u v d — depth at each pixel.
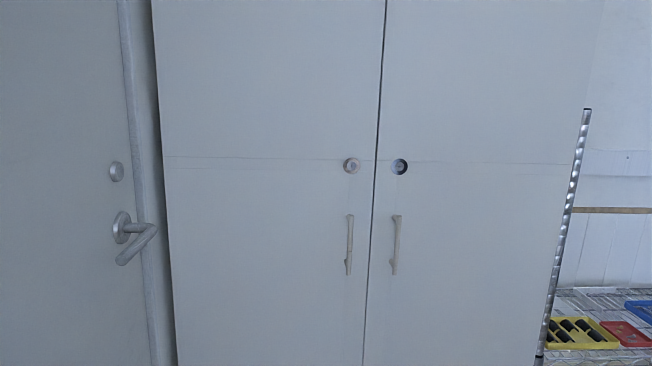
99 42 0.517
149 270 0.677
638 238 1.311
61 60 0.436
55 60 0.425
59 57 0.432
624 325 1.082
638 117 1.205
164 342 0.779
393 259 0.739
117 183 0.575
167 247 0.788
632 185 1.262
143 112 0.657
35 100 0.394
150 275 0.680
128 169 0.611
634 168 1.215
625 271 1.341
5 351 0.358
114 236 0.565
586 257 1.316
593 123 1.200
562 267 1.320
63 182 0.443
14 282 0.369
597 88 1.173
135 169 0.630
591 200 1.266
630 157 1.204
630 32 1.137
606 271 1.335
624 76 1.169
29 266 0.389
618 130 1.211
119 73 0.576
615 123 1.205
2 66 0.350
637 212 1.284
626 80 1.172
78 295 0.477
